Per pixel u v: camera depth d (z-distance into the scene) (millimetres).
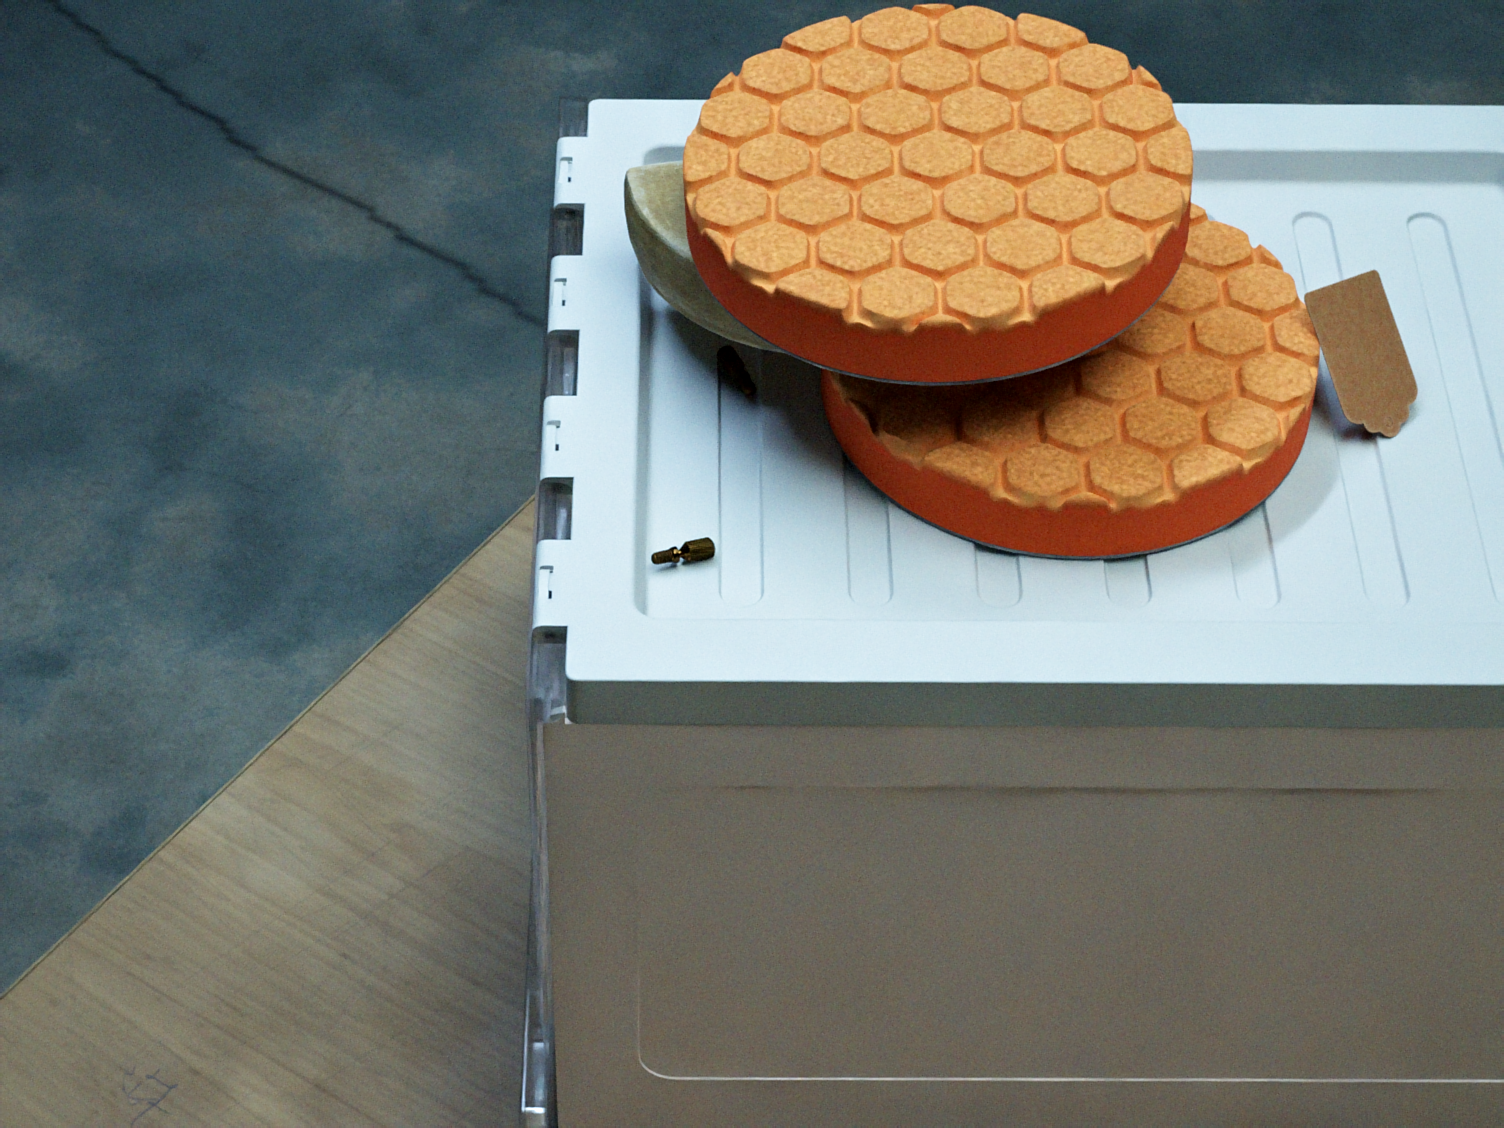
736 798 964
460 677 1245
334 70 2844
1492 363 1046
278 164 2752
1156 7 2928
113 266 2656
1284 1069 1056
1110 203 971
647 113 1110
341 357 2583
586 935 1005
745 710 936
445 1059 1121
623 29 2893
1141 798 965
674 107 1113
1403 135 1108
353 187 2732
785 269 956
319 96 2818
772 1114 1069
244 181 2735
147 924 1160
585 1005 1029
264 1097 1108
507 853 1185
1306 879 991
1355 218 1096
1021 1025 1039
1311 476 1008
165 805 2256
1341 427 1027
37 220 2695
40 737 2298
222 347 2589
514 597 1275
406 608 2391
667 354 1043
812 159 995
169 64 2847
